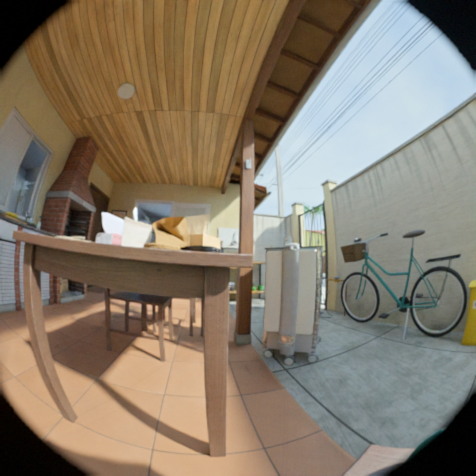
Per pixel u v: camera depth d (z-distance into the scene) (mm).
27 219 1166
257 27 791
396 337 988
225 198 4256
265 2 502
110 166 3010
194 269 389
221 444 265
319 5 474
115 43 694
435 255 952
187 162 3145
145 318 1473
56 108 1130
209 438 268
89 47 575
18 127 591
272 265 1188
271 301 1138
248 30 831
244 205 1664
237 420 474
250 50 1062
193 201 4086
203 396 647
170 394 616
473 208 489
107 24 413
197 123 2142
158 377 752
